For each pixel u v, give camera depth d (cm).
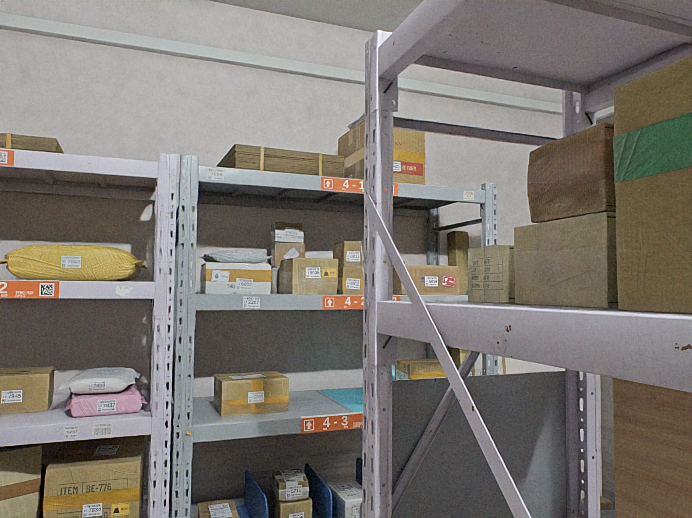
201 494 234.9
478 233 291.7
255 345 246.2
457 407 105.5
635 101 50.5
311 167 211.3
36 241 216.7
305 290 205.8
